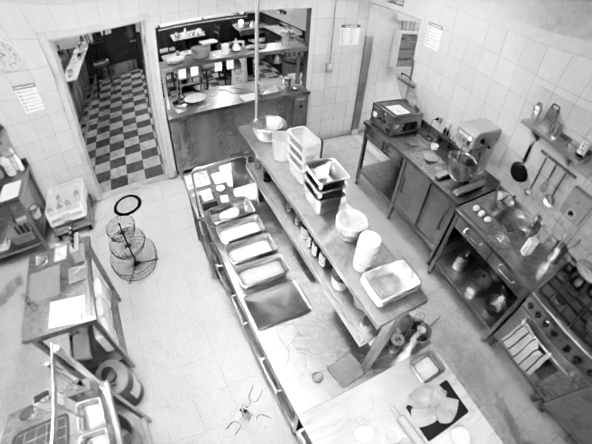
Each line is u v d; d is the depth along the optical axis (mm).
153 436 2113
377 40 4173
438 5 2812
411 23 4098
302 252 1821
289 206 1992
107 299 2601
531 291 2171
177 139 3805
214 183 2890
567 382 1985
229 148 4252
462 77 2956
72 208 3509
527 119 2319
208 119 3827
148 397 2336
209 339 2773
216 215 2538
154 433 2132
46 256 2164
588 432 1944
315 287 2148
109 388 1586
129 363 2427
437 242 3234
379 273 1343
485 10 2382
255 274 2169
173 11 2823
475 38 2610
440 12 2833
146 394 2352
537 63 2164
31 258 2137
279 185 1765
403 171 3412
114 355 2359
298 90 4172
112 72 6903
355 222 1534
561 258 2297
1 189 2688
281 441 2208
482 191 2962
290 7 3362
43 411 1423
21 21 2253
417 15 3122
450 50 2947
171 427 2190
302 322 1970
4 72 2405
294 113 4329
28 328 1742
